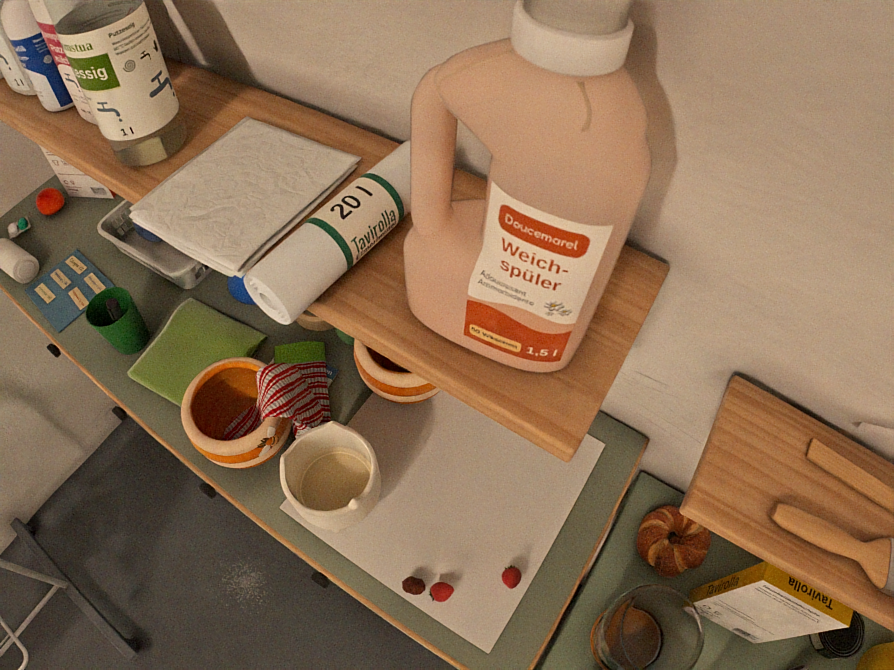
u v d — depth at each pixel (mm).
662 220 409
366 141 516
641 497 786
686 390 605
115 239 848
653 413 688
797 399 493
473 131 246
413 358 380
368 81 473
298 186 462
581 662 656
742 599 577
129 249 835
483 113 235
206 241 425
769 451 460
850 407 449
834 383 439
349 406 754
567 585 623
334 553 641
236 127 513
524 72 217
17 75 557
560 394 366
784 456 457
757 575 534
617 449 724
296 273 366
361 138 519
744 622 621
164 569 1412
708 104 276
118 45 391
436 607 606
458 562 636
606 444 728
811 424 475
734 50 228
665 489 793
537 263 281
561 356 351
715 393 575
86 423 1535
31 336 1230
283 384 661
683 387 604
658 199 390
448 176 314
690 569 724
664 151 338
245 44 522
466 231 329
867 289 322
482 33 333
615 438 733
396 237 444
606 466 710
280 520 661
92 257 904
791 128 251
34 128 544
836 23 175
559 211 250
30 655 1237
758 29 206
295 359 784
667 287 482
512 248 283
